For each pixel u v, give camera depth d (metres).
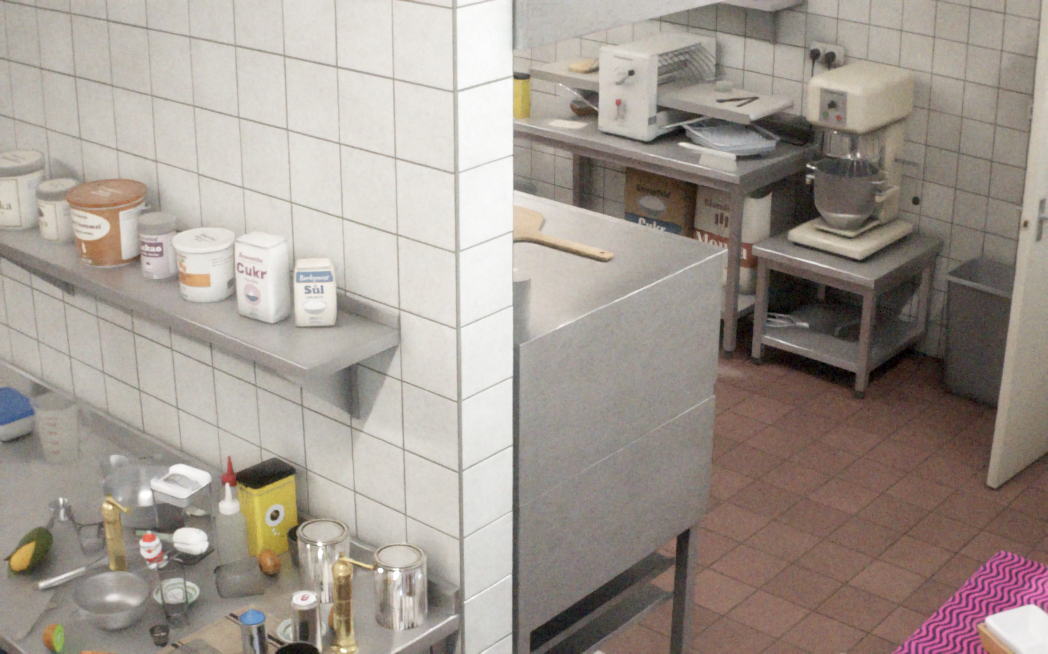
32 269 3.703
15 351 4.106
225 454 3.563
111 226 3.292
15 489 3.621
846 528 5.197
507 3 2.780
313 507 3.395
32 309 3.973
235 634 3.085
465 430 3.019
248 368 3.398
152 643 3.051
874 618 4.693
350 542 3.314
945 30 5.979
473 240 2.886
